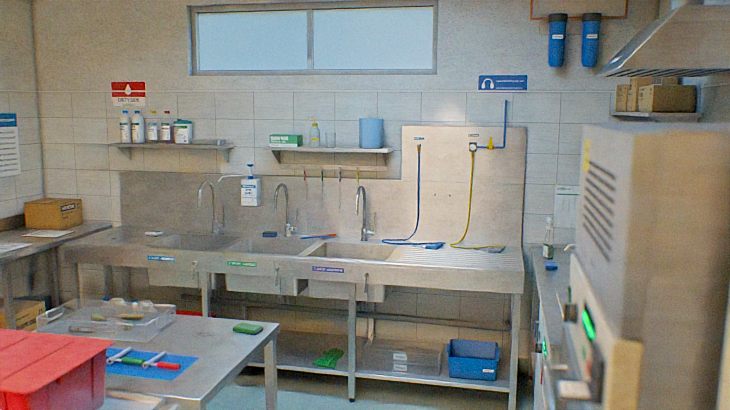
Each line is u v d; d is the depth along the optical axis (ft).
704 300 3.204
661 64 7.256
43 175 16.014
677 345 3.268
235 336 8.121
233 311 15.384
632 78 11.034
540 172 13.263
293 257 12.398
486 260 12.284
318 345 14.033
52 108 15.658
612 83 12.682
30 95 15.441
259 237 14.299
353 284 12.304
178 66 14.728
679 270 3.210
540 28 12.801
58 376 5.474
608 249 3.770
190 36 14.698
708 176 3.112
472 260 12.261
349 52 14.113
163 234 14.551
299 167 14.389
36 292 15.925
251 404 12.588
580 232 5.116
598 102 12.796
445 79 13.409
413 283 11.927
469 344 13.167
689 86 9.477
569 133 13.014
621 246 3.384
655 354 3.300
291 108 14.269
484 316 14.004
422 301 14.272
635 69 7.506
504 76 13.122
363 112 13.914
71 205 15.269
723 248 3.147
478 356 13.156
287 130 14.370
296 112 14.257
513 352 11.799
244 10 14.389
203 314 13.151
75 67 15.339
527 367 13.954
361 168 14.067
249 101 14.468
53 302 16.332
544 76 12.953
